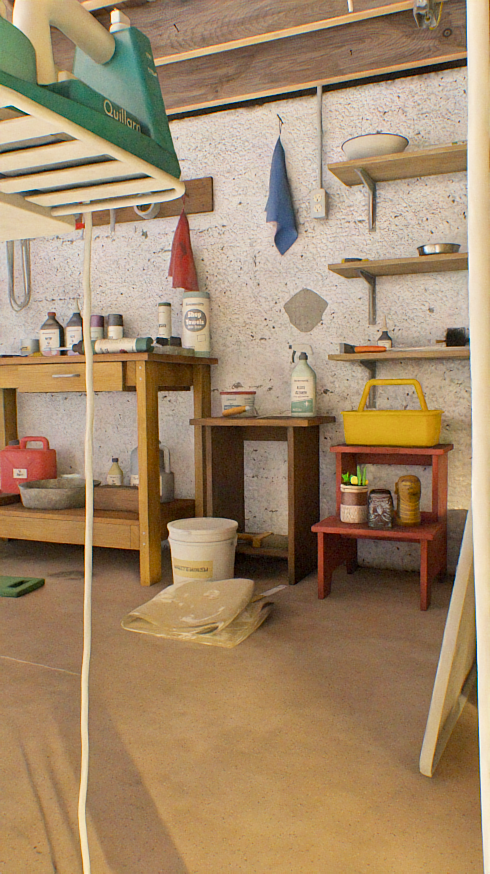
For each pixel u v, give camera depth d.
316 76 2.679
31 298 3.413
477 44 0.254
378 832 1.142
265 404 2.960
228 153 2.954
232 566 2.488
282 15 2.300
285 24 2.297
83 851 0.854
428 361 2.685
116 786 1.285
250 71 2.783
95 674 1.796
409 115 2.660
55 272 3.346
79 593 2.522
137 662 1.873
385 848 1.102
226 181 2.967
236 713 1.570
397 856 1.083
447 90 2.599
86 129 0.535
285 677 1.763
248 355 2.979
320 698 1.641
